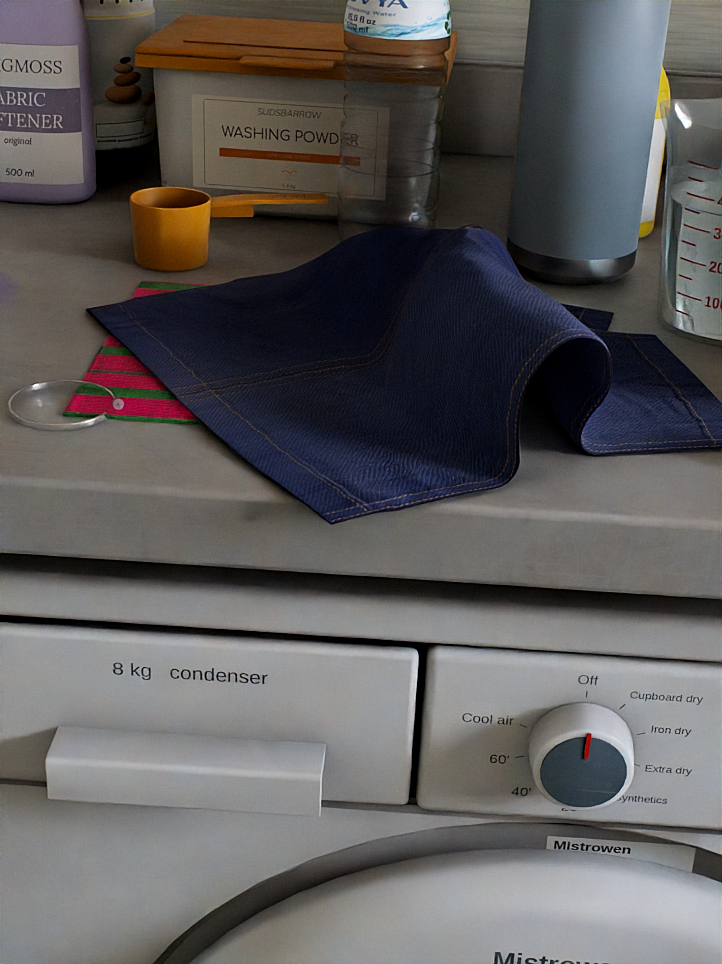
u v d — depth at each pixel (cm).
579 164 84.1
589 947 70.4
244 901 76.5
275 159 96.3
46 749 71.0
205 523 62.2
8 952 77.8
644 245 96.7
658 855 73.7
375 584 67.6
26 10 93.4
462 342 65.4
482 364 63.9
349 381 71.9
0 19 93.6
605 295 87.0
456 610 66.5
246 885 74.9
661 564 61.9
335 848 73.5
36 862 74.9
